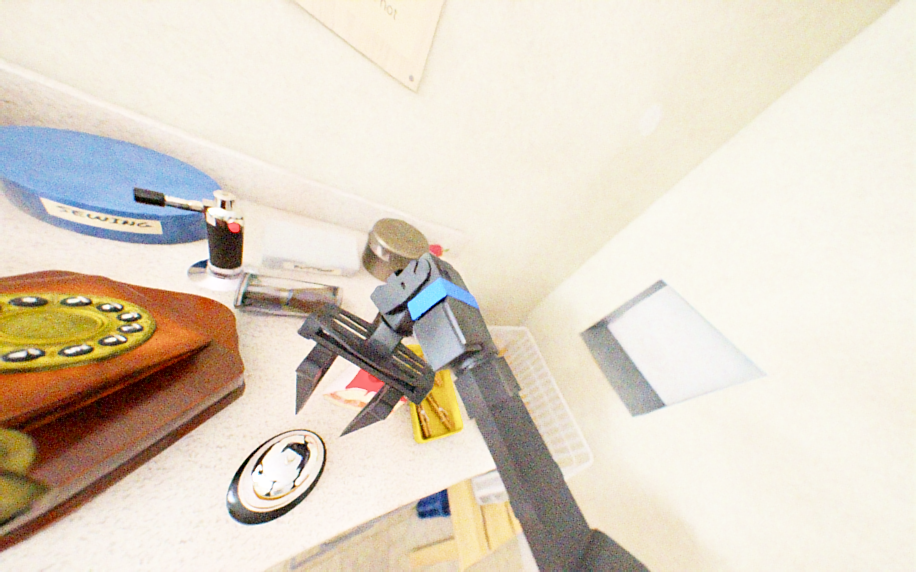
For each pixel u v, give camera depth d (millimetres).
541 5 485
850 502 654
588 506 1044
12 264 343
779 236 760
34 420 236
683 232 917
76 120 432
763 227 783
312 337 260
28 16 392
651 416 914
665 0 546
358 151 562
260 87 460
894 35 720
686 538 829
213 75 442
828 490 671
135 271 383
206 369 302
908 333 629
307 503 320
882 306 649
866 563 644
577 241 1041
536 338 1349
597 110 655
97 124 437
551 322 1288
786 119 797
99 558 256
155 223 394
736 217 826
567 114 638
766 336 748
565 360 1197
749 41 663
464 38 482
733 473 767
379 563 981
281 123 498
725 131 842
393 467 383
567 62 559
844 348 670
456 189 697
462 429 445
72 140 401
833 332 682
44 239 368
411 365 297
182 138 461
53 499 236
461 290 249
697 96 719
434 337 202
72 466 237
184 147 470
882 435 635
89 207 360
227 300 411
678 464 851
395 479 376
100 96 441
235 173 510
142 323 271
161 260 406
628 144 760
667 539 860
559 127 655
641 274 997
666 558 861
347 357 267
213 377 300
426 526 1108
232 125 486
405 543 1045
